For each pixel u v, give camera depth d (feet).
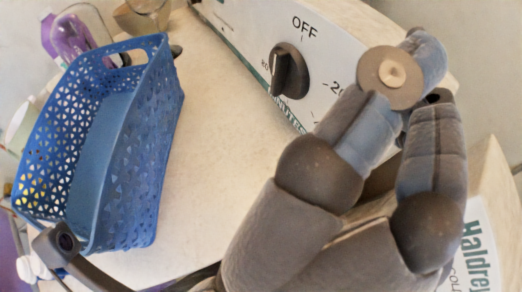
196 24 1.372
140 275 0.573
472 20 0.275
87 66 0.758
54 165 0.604
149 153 0.632
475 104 0.448
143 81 0.537
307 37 0.499
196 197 0.736
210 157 0.816
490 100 0.353
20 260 0.270
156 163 0.695
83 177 0.735
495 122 0.352
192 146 0.841
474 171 0.236
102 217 0.357
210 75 1.050
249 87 1.001
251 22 0.737
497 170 0.183
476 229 0.177
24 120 0.483
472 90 0.441
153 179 0.745
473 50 0.350
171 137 0.838
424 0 0.453
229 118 0.908
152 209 0.652
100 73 0.829
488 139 0.241
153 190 0.667
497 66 0.253
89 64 0.756
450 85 0.298
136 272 0.577
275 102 0.939
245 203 0.727
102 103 0.959
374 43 0.337
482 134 0.446
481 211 0.168
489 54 0.272
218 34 1.212
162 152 0.750
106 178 0.386
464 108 0.522
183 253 0.631
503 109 0.287
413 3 0.519
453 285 0.220
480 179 0.194
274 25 0.608
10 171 1.550
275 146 0.839
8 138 0.465
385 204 0.663
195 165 0.799
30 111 0.527
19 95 1.131
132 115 0.501
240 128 0.882
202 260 0.622
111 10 1.364
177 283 2.045
